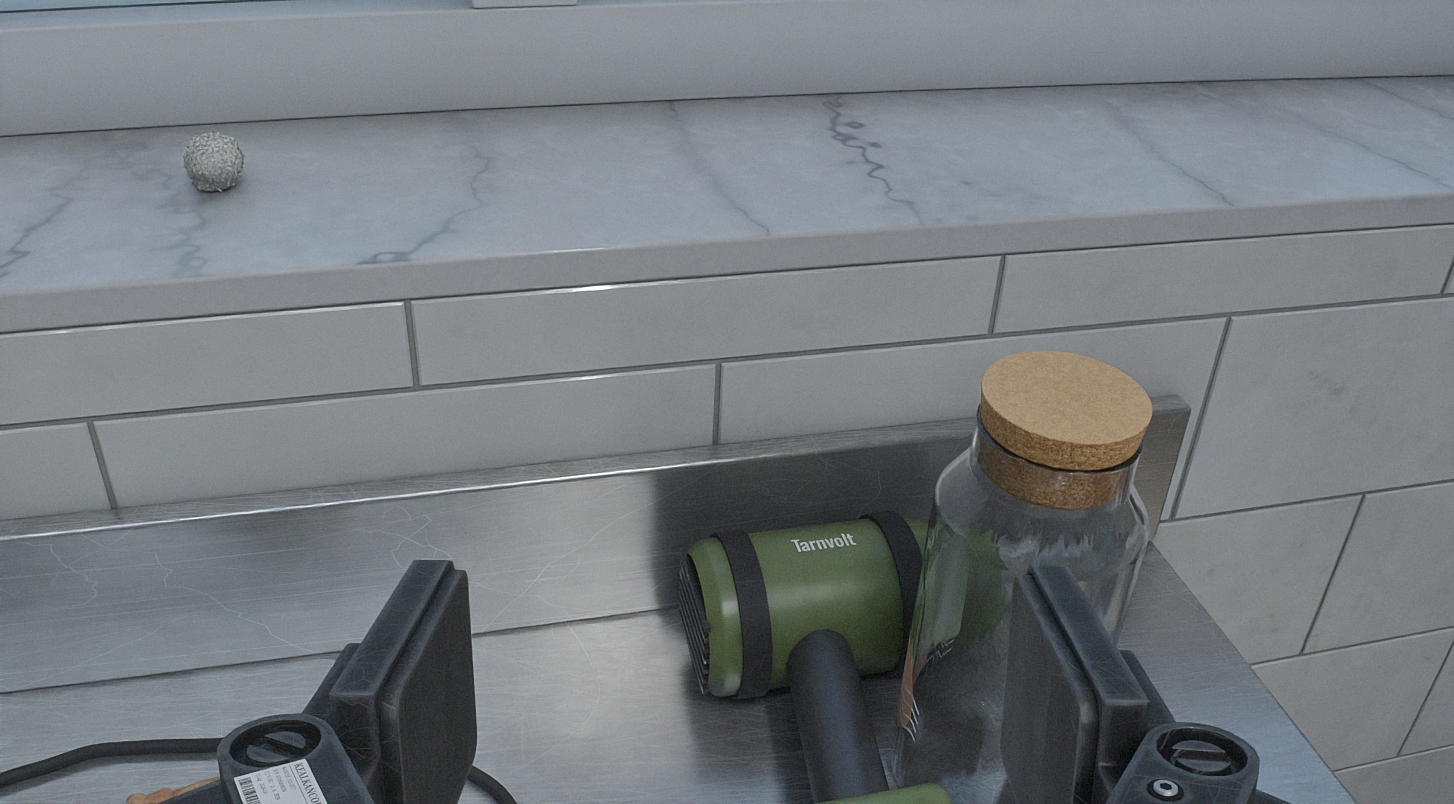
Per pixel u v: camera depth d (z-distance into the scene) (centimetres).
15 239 56.5
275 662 64.5
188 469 59.1
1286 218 66.7
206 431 58.2
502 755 60.0
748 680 59.8
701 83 74.8
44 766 57.3
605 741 61.0
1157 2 79.0
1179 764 12.8
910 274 62.9
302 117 70.2
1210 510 78.0
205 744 58.9
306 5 68.9
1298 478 78.4
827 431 67.1
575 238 58.6
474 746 17.8
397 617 15.3
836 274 61.8
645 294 59.9
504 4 69.5
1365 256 69.6
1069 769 14.1
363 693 13.5
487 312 58.4
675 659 66.0
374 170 64.5
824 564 60.8
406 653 14.7
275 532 60.3
